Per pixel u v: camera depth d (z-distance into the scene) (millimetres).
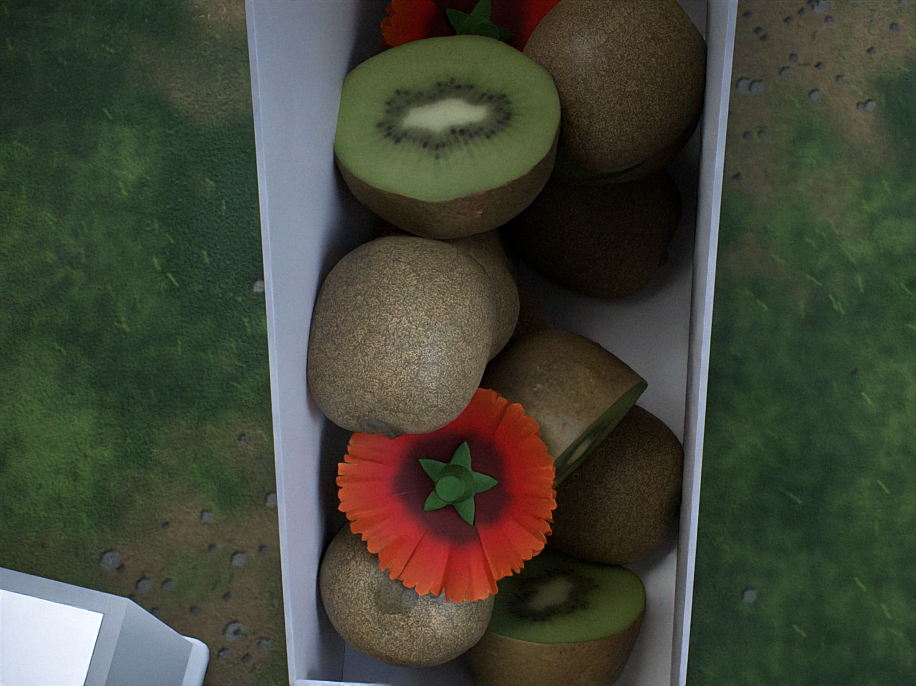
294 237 559
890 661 713
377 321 580
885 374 732
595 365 637
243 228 747
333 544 644
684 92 639
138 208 749
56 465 733
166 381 737
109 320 742
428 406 580
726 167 747
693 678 713
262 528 727
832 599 717
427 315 579
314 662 649
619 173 672
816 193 744
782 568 720
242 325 740
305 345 589
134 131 755
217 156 752
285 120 534
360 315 582
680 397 730
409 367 577
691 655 715
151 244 747
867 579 718
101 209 750
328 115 602
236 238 746
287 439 572
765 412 730
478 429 619
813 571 719
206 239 747
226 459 732
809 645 715
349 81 626
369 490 623
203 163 752
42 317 743
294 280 564
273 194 525
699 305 571
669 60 634
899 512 722
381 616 631
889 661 713
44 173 753
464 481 616
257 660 718
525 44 666
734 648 715
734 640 716
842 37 755
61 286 745
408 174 610
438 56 630
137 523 728
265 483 730
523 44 666
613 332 735
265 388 736
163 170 752
